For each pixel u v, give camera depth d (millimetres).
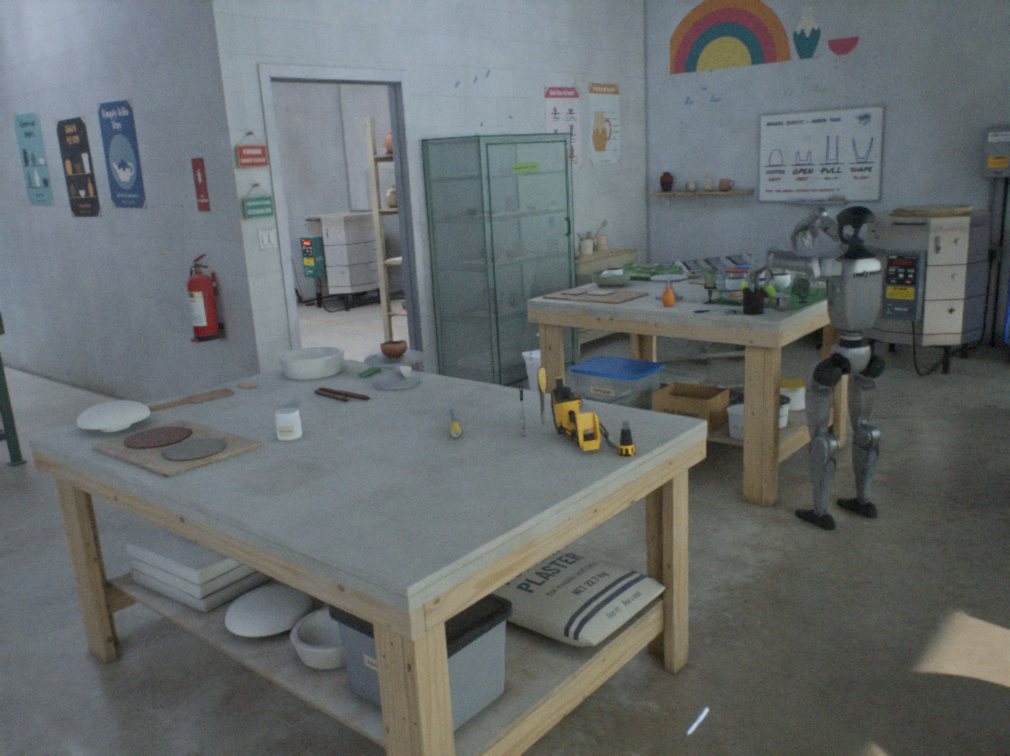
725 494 3989
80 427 2697
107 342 6206
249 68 4703
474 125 6116
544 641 2431
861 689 2532
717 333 3752
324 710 2192
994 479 3988
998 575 3132
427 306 5971
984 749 2260
